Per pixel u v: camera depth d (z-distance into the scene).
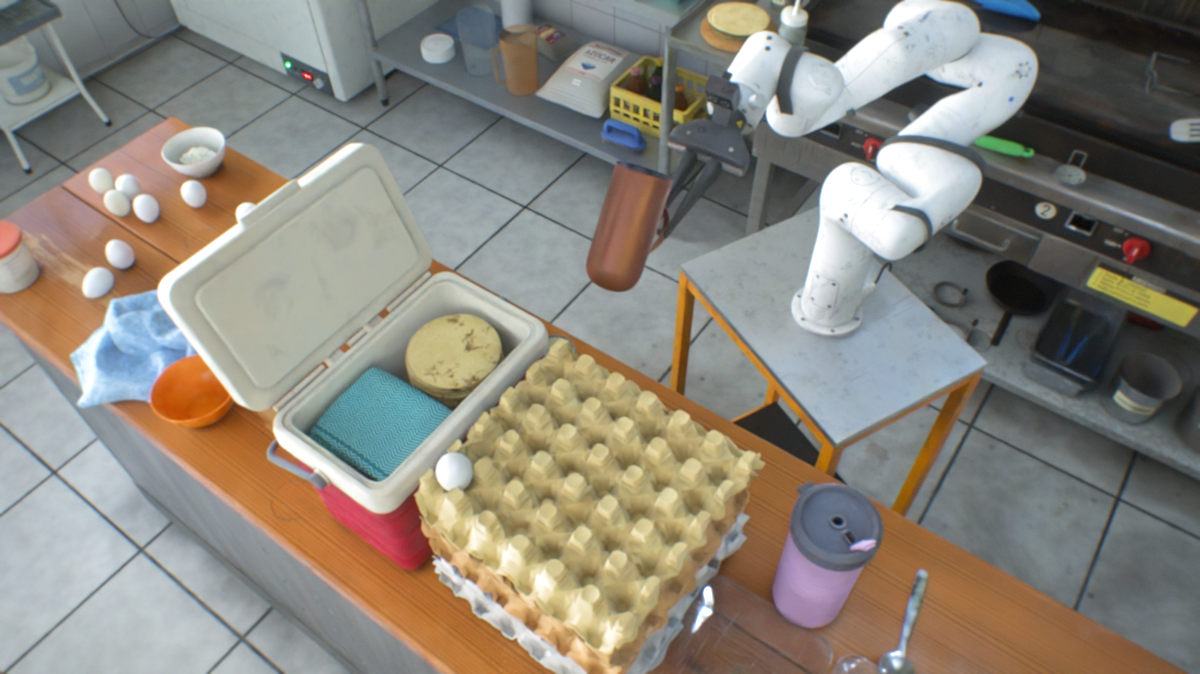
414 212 3.067
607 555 0.956
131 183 1.656
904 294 1.602
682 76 2.938
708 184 1.185
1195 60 1.971
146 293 1.510
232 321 1.019
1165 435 2.179
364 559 1.205
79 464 2.432
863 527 0.994
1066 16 2.098
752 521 1.228
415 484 1.038
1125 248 1.824
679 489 1.006
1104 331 2.347
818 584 1.023
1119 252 1.863
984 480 2.337
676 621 1.085
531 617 1.040
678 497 0.976
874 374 1.487
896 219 1.287
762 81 1.202
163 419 1.362
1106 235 1.856
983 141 1.878
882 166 1.381
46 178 3.235
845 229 1.382
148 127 3.419
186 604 2.164
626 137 2.842
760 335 1.548
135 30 3.728
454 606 1.159
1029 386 2.285
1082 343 2.286
